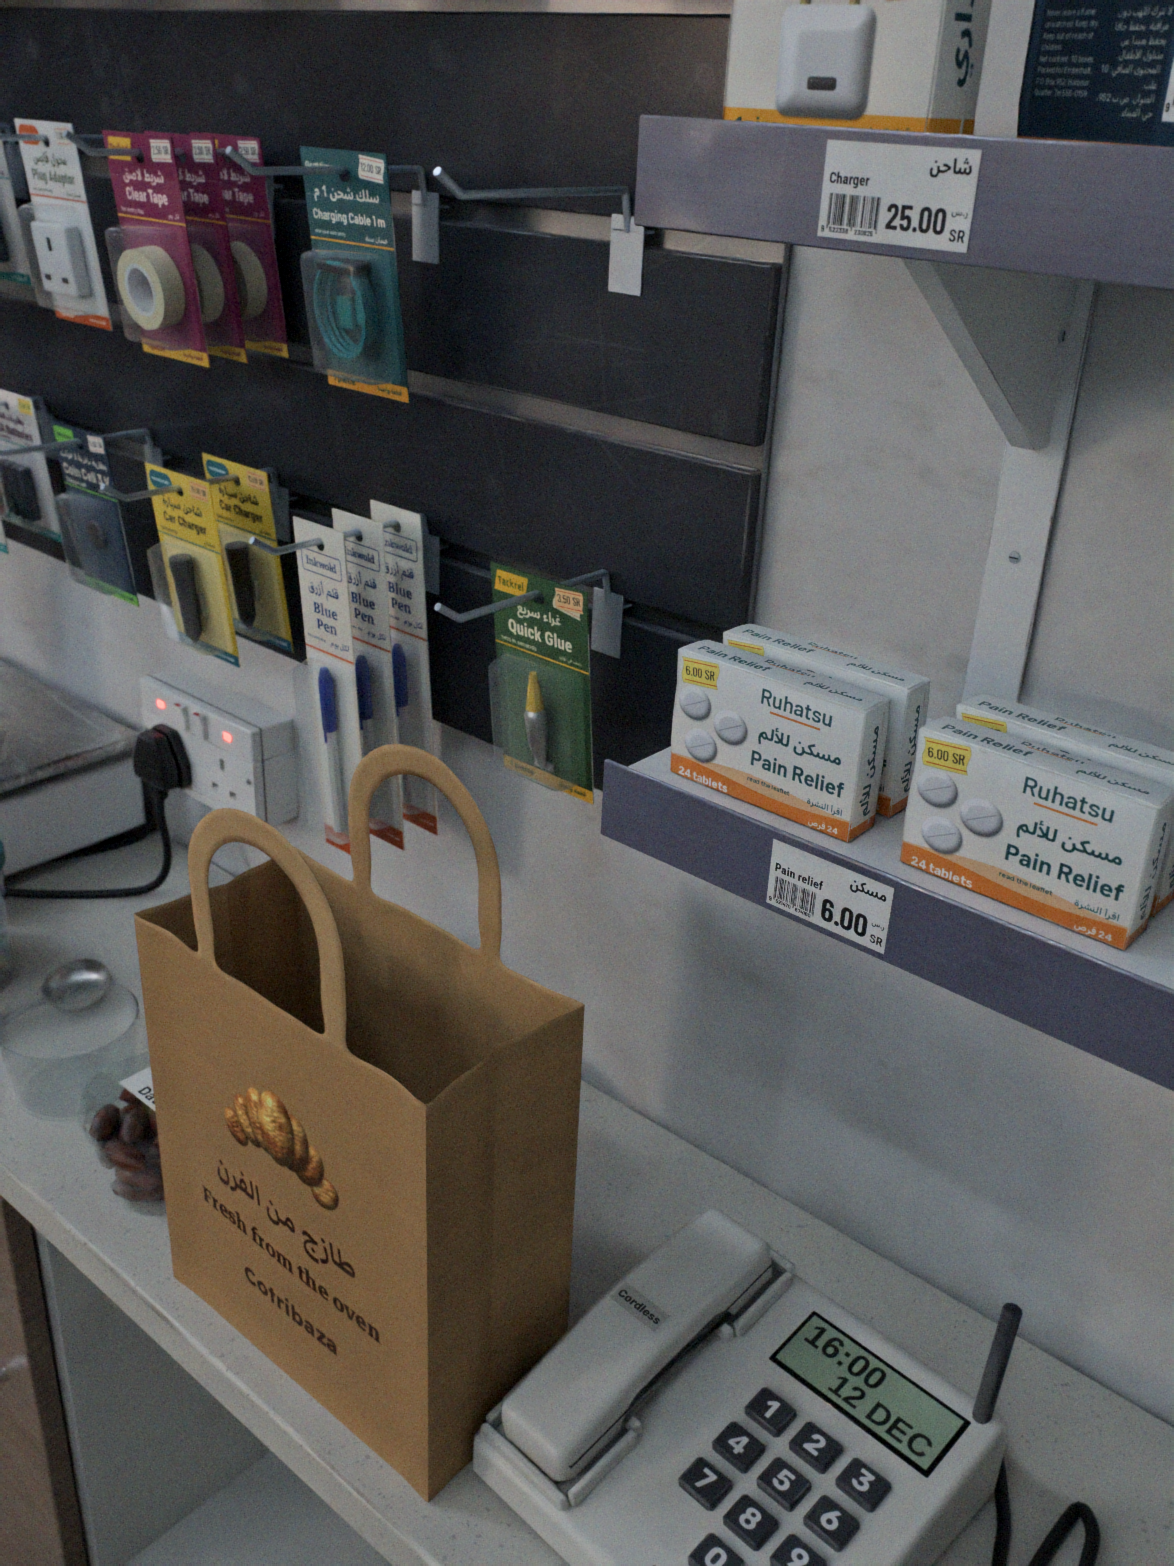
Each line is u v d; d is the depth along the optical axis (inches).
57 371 44.39
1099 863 20.30
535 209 30.45
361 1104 24.30
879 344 26.43
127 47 37.29
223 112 35.57
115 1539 42.14
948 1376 30.16
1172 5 18.07
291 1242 27.52
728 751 24.13
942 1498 25.47
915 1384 27.26
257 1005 25.53
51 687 50.94
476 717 36.23
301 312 35.93
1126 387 23.72
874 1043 31.64
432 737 36.53
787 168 19.11
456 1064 28.61
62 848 46.96
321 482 37.47
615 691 32.73
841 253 26.38
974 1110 30.38
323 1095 25.04
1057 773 20.34
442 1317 25.35
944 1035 30.30
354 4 32.07
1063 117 19.99
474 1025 27.80
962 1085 30.38
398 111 31.71
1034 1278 30.69
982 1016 29.50
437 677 36.76
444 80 30.56
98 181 39.93
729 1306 28.25
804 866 22.58
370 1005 30.01
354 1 32.05
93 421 43.89
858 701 22.39
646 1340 26.99
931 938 21.40
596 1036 37.92
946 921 21.12
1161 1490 27.89
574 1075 26.04
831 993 32.03
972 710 22.34
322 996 24.00
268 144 34.84
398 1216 24.64
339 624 33.41
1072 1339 30.51
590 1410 26.14
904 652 28.08
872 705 22.27
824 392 27.50
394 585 35.29
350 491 36.80
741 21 19.82
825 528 28.41
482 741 37.33
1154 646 24.74
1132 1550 26.70
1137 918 20.42
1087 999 19.95
